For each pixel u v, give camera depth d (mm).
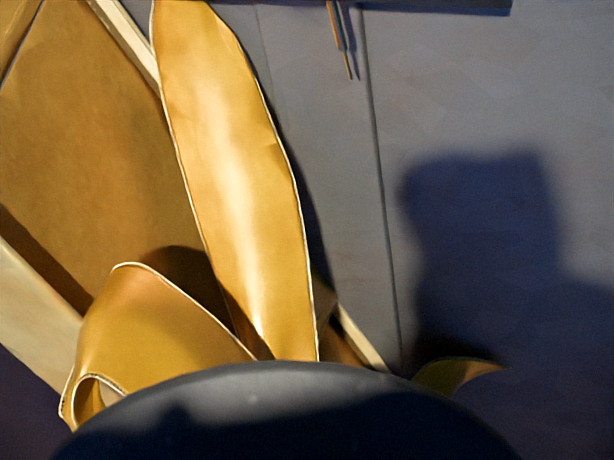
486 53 273
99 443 52
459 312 365
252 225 298
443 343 382
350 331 382
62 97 275
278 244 301
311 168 319
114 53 293
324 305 359
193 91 289
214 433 51
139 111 300
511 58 273
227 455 51
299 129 307
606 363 369
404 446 52
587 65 269
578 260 329
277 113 304
